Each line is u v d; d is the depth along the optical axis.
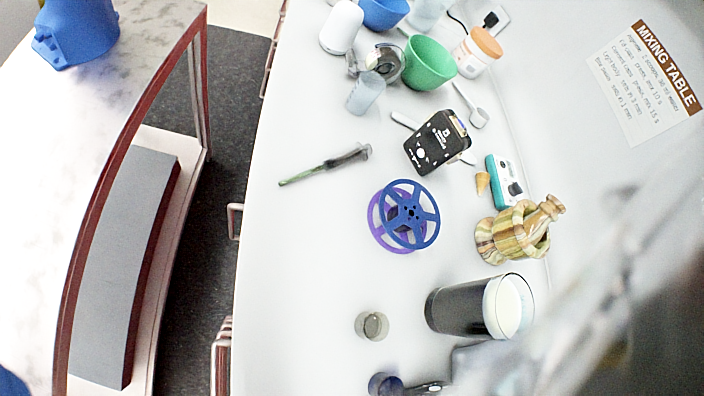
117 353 0.557
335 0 0.473
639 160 0.317
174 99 1.179
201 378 0.811
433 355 0.298
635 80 0.320
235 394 0.203
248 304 0.242
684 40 0.220
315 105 0.369
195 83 0.705
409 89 0.473
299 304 0.263
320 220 0.308
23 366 0.157
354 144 0.371
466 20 0.770
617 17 0.336
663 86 0.271
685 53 0.224
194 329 0.876
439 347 0.305
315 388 0.234
